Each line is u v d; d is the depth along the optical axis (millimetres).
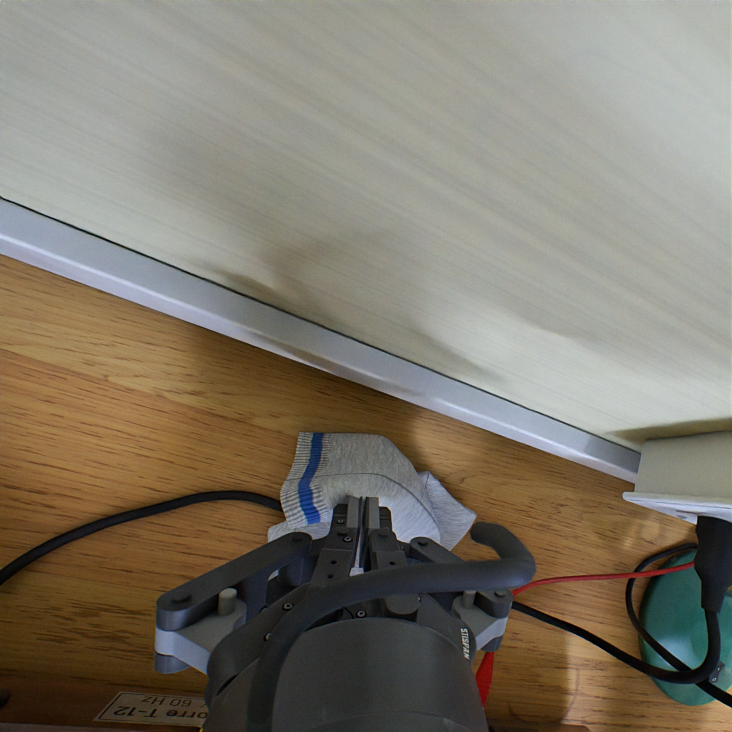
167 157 122
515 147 88
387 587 65
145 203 150
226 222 148
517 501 363
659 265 110
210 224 152
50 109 115
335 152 102
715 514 221
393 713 94
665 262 109
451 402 248
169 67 91
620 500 408
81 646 240
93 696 215
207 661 135
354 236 135
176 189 136
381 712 93
